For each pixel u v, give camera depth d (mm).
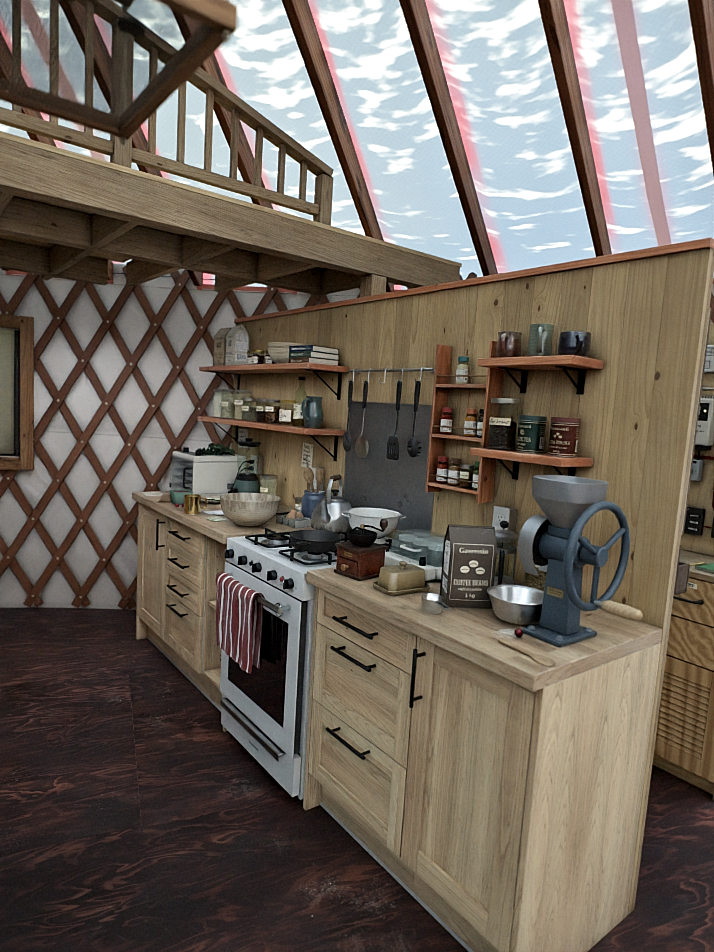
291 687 2161
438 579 2053
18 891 1771
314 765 2148
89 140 2108
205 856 1952
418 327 2487
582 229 2956
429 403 2445
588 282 1881
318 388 3075
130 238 2753
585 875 1623
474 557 1775
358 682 1946
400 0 1982
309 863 1950
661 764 2614
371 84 2408
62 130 2054
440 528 2411
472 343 2259
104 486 4002
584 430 1902
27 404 3860
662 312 1703
